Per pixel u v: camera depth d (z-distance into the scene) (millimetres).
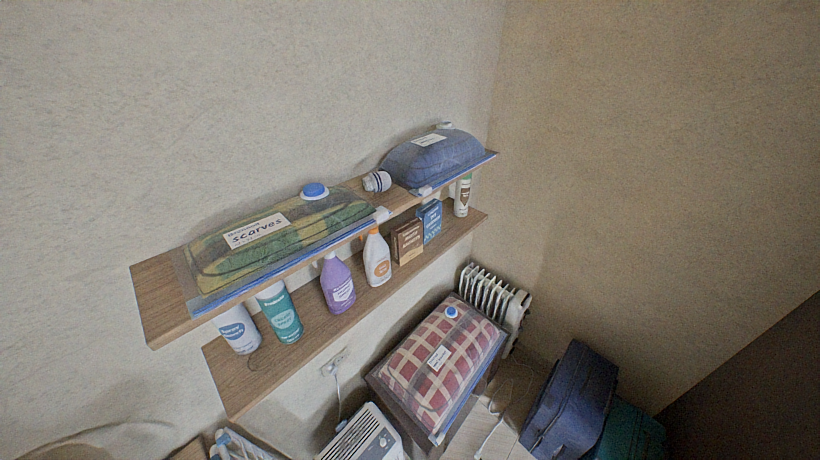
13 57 353
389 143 905
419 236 943
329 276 695
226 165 579
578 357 1267
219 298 450
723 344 1050
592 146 1076
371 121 815
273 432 1047
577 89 1031
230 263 481
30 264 432
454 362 1221
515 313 1492
